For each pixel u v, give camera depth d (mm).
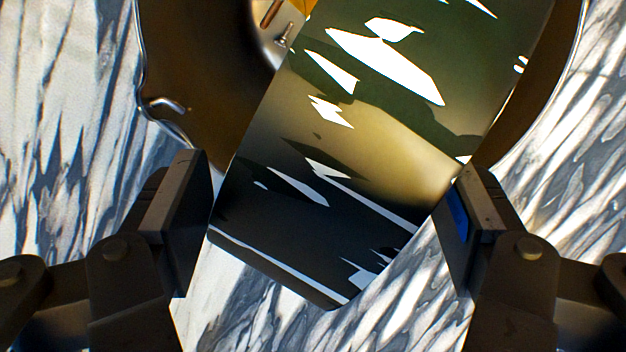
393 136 95
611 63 539
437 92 93
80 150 627
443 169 95
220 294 727
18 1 544
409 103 94
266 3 526
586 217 631
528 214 633
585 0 310
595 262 662
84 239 693
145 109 327
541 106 344
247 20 530
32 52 570
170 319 68
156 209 100
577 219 633
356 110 95
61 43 563
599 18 518
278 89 96
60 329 85
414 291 703
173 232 97
